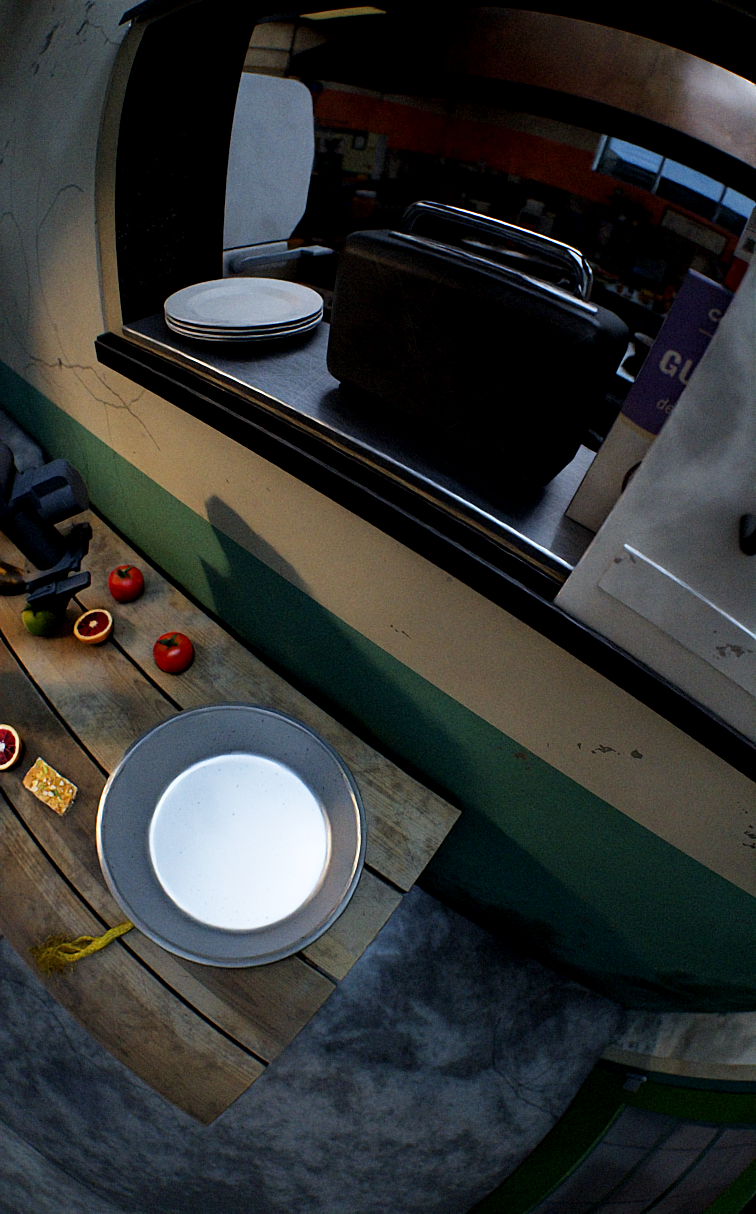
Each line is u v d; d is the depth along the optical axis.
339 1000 1.059
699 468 0.222
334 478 0.384
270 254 0.599
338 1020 1.021
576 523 0.371
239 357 0.443
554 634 0.349
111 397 0.582
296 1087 0.866
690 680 0.306
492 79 0.962
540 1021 1.083
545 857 0.668
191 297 0.469
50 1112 0.504
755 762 0.298
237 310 0.475
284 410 0.406
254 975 0.487
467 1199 0.617
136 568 0.776
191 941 0.444
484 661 0.461
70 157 0.309
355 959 0.526
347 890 0.496
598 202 4.246
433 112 4.042
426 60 0.980
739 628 0.257
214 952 0.432
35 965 0.402
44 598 0.534
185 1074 0.374
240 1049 0.419
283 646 0.723
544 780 0.531
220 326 0.417
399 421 0.412
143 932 0.415
